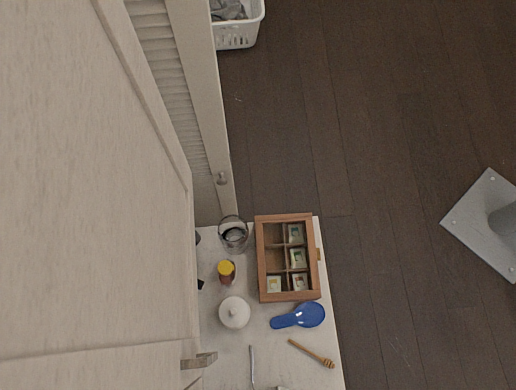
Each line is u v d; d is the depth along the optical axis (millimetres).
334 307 2036
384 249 2128
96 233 267
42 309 191
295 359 1109
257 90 2421
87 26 290
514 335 2003
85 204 253
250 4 2605
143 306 366
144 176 414
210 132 969
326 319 1141
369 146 2310
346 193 2223
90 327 244
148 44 673
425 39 2533
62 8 249
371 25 2565
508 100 2402
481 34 2543
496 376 1947
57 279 208
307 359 1109
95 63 298
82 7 284
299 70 2464
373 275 2087
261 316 1143
